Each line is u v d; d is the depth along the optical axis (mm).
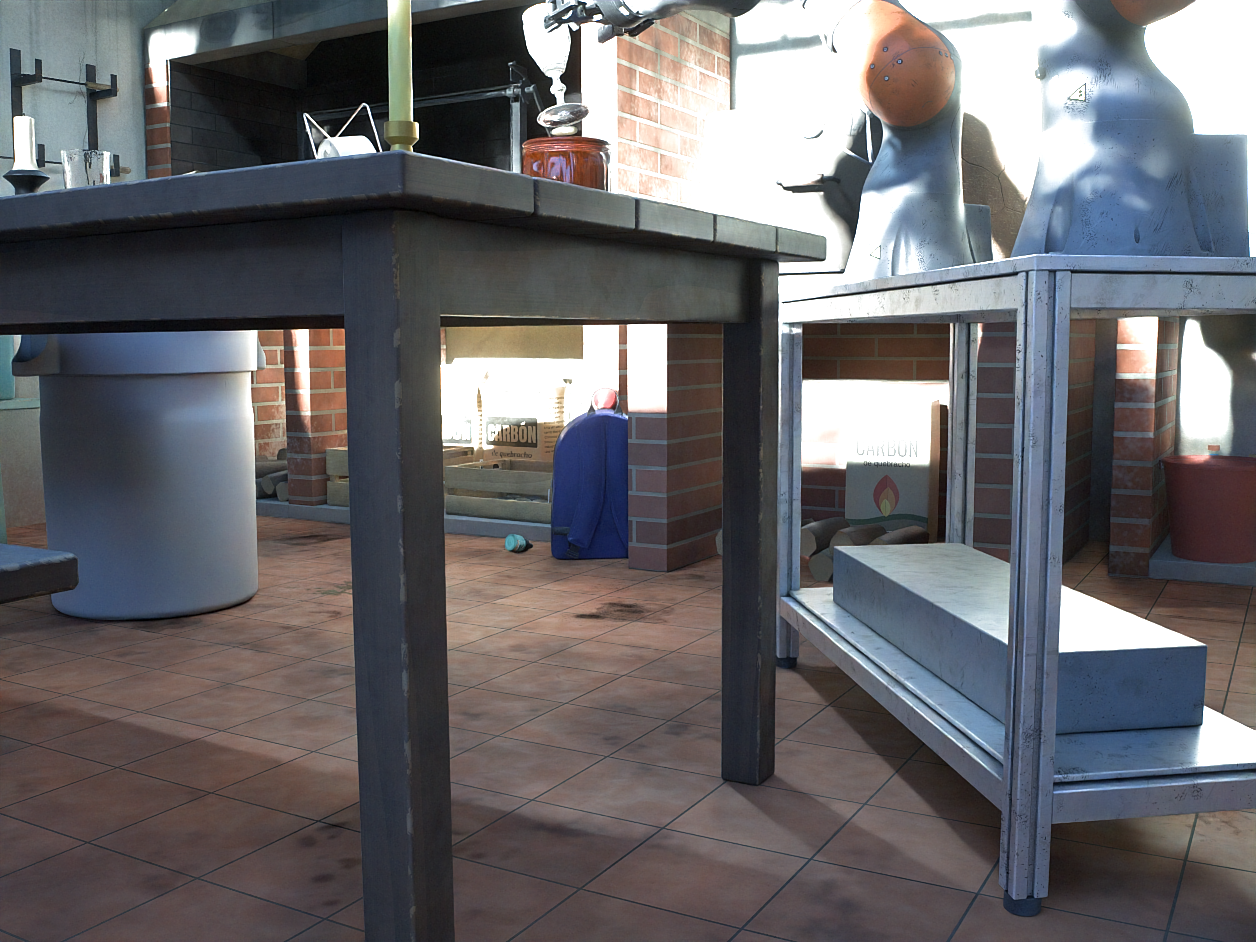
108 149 4379
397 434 995
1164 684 1448
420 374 1012
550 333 4642
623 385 3622
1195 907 1308
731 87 4185
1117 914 1296
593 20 1623
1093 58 1379
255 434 4891
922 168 2014
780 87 4098
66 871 1413
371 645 1029
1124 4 1340
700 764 1785
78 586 2711
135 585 2696
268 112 4853
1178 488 3111
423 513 1024
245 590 2886
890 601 1882
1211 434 3542
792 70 4071
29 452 4167
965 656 1593
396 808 1033
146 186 1042
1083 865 1422
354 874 1414
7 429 4089
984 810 1597
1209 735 1426
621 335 3597
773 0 4080
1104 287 1233
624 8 1563
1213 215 1350
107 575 2690
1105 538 3719
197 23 4311
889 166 2041
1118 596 2925
